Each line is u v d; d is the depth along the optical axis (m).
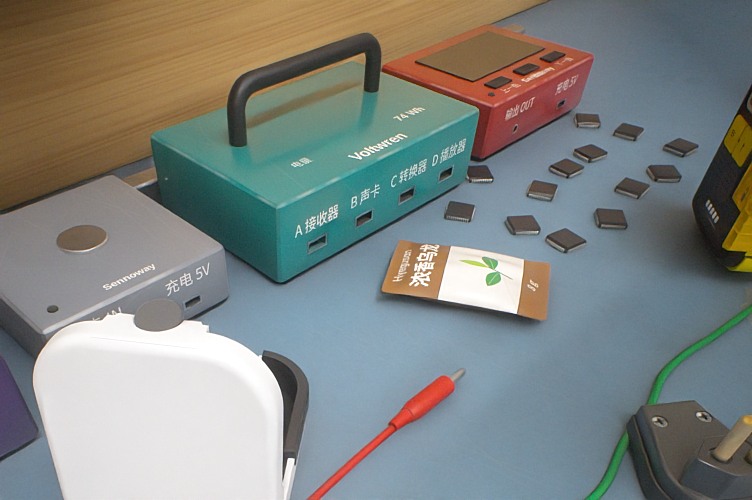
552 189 0.410
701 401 0.289
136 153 0.433
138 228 0.315
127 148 0.426
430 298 0.335
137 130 0.424
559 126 0.482
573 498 0.252
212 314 0.328
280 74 0.337
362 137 0.354
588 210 0.401
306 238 0.332
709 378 0.300
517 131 0.449
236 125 0.336
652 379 0.299
